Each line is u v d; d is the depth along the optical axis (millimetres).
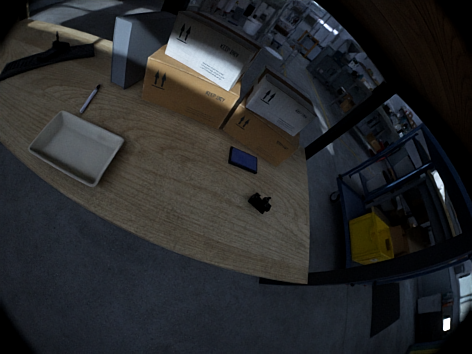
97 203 300
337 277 396
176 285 532
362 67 3654
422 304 1812
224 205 467
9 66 193
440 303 1385
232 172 536
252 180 564
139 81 515
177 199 407
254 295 652
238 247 427
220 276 630
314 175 1365
